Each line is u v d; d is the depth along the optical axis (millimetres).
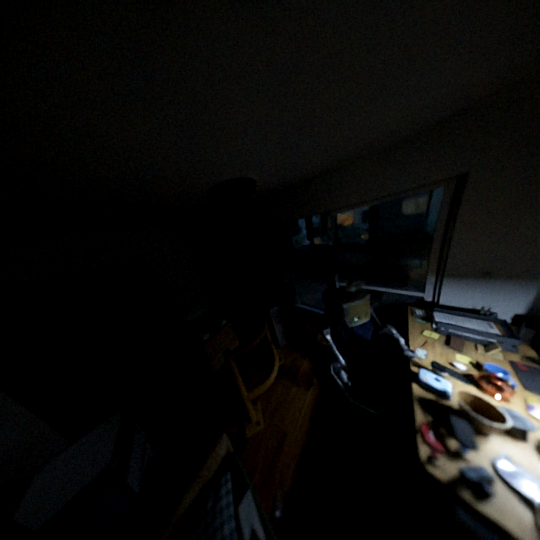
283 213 2572
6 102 330
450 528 1010
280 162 913
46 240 1578
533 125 1176
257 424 1767
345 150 1155
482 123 1262
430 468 929
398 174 1568
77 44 265
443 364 1315
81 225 1399
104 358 1730
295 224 4117
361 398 1581
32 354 1457
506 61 785
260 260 3607
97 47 270
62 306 1525
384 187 1656
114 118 388
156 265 2120
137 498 1368
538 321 1380
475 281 1575
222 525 1059
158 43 277
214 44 294
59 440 1814
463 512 895
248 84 378
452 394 1158
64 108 352
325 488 1379
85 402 1684
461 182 1428
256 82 380
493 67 791
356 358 1823
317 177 1875
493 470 907
